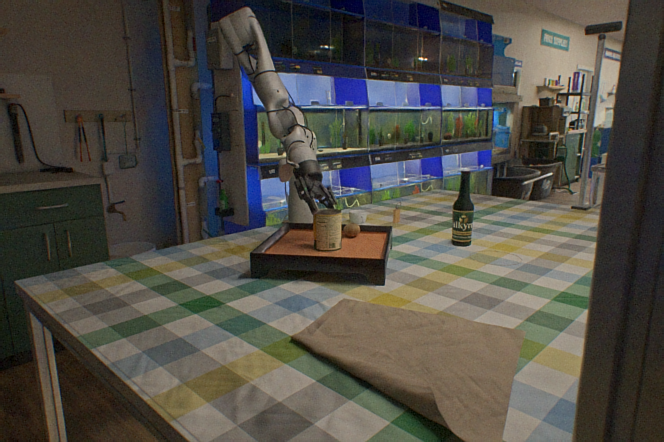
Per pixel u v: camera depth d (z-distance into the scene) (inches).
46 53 102.85
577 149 310.87
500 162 239.97
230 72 104.29
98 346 32.47
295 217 65.83
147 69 119.06
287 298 40.61
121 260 51.22
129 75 115.77
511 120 239.72
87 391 83.34
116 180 117.66
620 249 8.47
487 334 33.90
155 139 123.30
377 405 25.81
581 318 36.63
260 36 53.52
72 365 91.90
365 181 133.72
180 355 31.19
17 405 79.64
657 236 8.35
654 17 7.58
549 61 308.71
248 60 56.13
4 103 98.62
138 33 116.17
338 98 135.39
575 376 28.65
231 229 115.73
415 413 25.13
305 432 23.67
